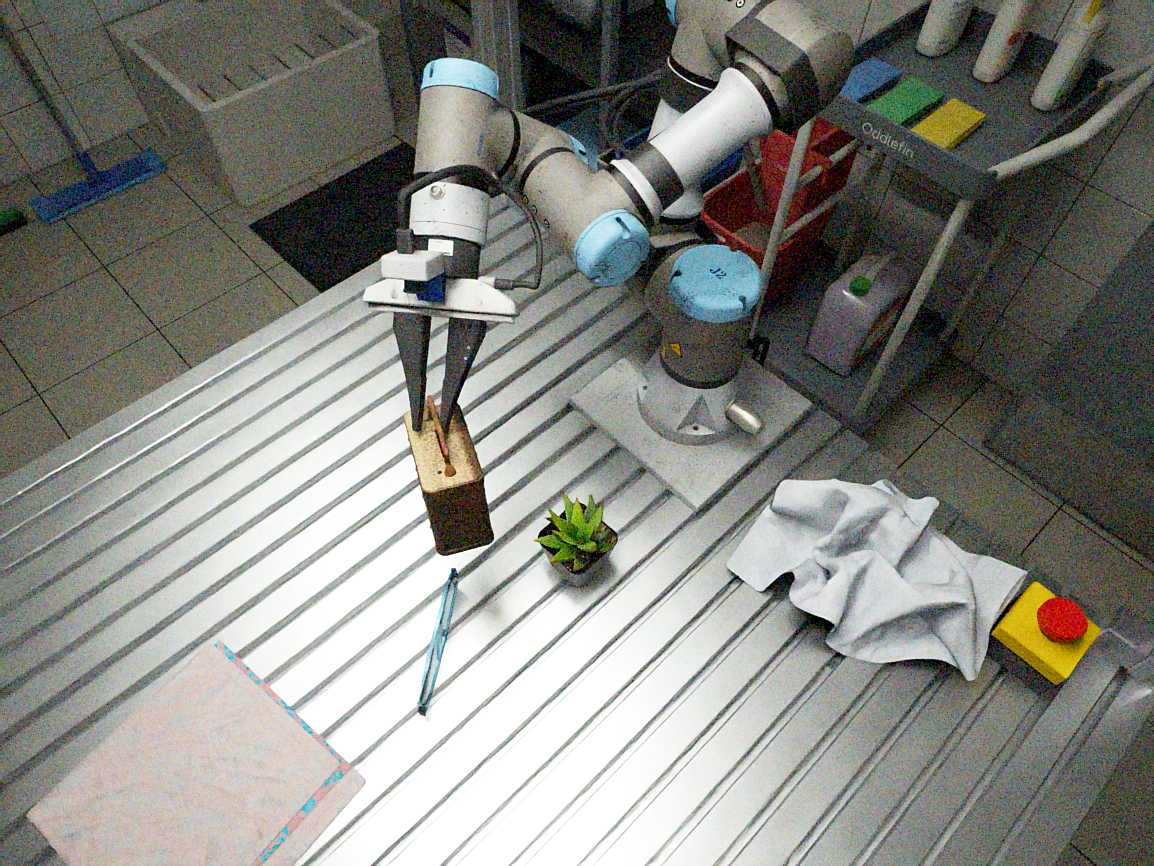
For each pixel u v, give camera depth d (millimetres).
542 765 732
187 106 2281
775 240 1752
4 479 891
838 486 804
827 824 718
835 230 2260
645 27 2152
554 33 2129
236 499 892
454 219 634
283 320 1028
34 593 825
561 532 792
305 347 1003
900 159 1389
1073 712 764
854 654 789
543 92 2626
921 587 776
